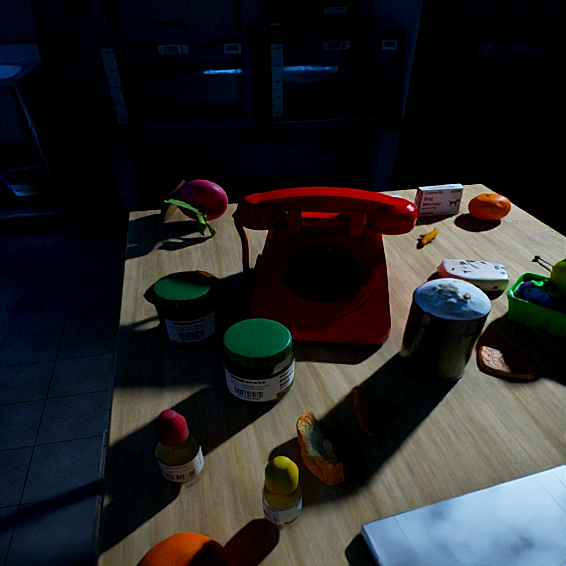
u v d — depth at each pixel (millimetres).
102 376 1620
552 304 573
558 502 387
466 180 2635
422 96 2622
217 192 795
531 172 2693
